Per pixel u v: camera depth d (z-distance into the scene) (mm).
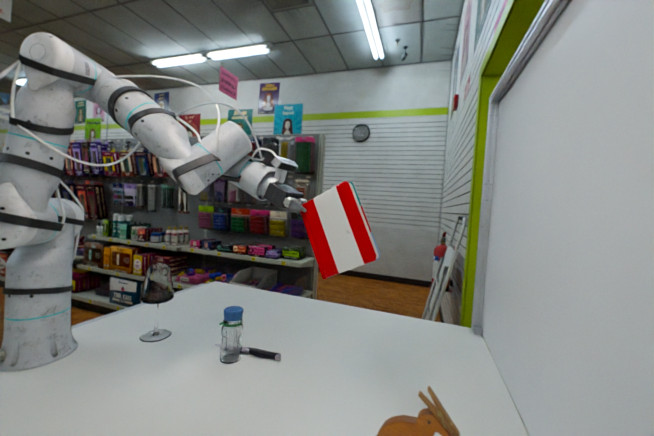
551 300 524
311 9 3429
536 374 565
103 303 2675
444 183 4158
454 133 3174
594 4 452
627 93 361
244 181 776
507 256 809
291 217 2356
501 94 976
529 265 642
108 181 3272
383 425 461
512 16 1138
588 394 395
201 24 3846
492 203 1033
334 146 4991
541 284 572
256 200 2625
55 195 3187
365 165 4800
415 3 3221
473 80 2051
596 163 416
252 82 5513
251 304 1208
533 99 693
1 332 2297
